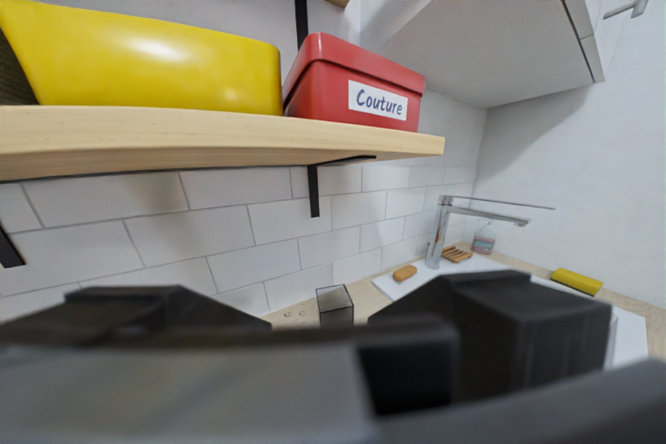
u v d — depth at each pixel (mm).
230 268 351
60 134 68
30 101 101
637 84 332
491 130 633
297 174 358
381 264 582
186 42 110
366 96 157
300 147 122
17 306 211
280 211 365
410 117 194
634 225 376
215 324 51
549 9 197
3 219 184
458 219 752
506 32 247
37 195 196
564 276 460
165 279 300
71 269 233
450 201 477
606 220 420
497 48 286
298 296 457
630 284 392
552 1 185
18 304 211
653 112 321
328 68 133
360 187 444
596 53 268
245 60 129
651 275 359
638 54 320
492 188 667
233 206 320
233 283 363
